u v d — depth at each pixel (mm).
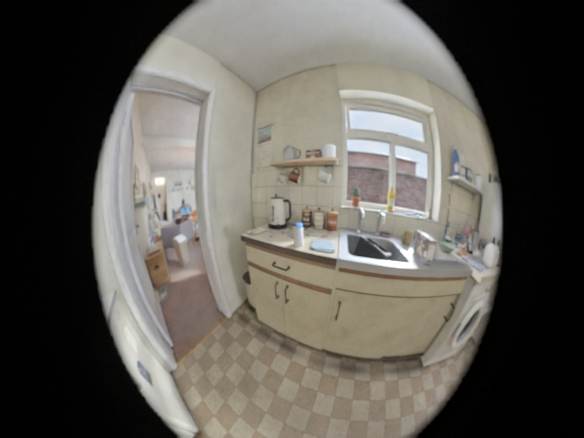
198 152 710
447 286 260
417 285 378
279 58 640
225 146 888
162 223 2249
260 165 1232
